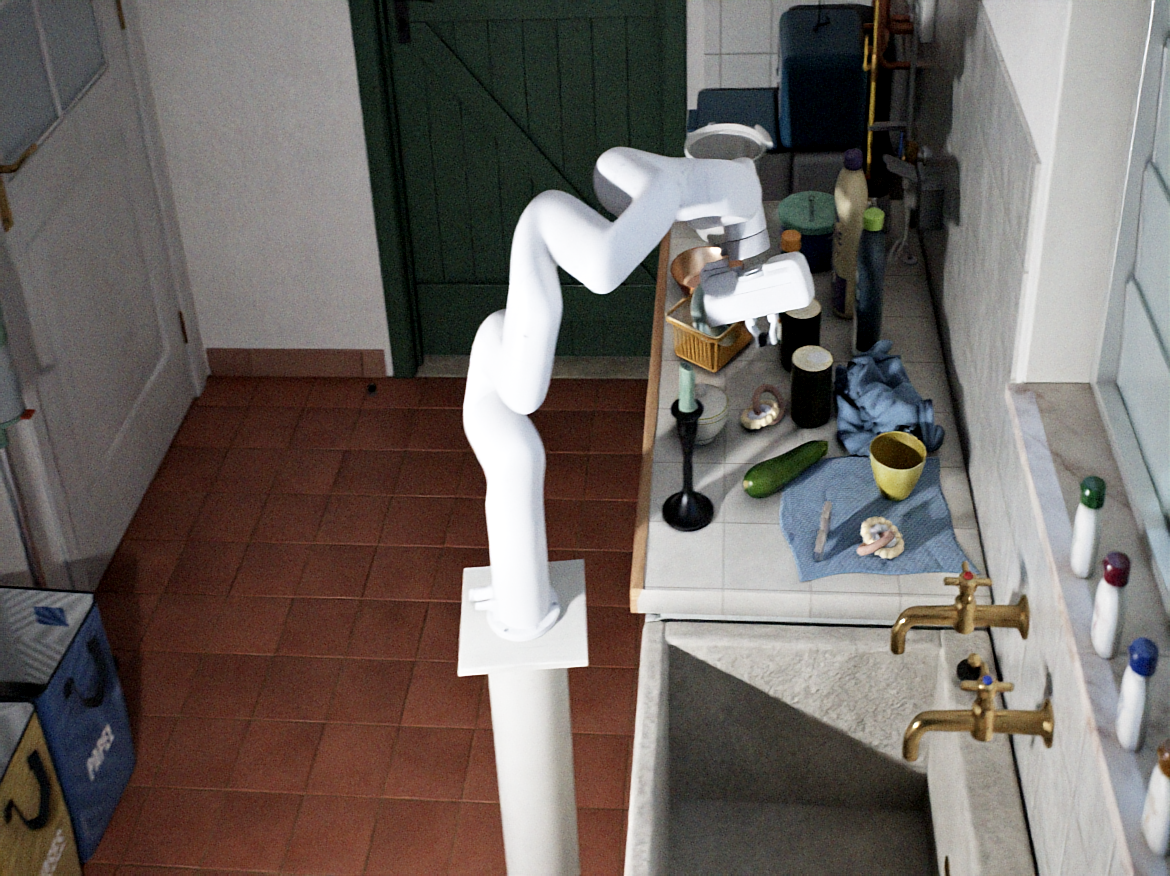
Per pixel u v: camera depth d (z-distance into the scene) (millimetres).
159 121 4190
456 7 4011
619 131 4150
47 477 3497
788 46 3584
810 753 2294
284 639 3616
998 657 2135
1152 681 1452
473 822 3126
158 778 3282
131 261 4014
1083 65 1790
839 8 3799
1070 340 1975
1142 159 1809
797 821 2326
